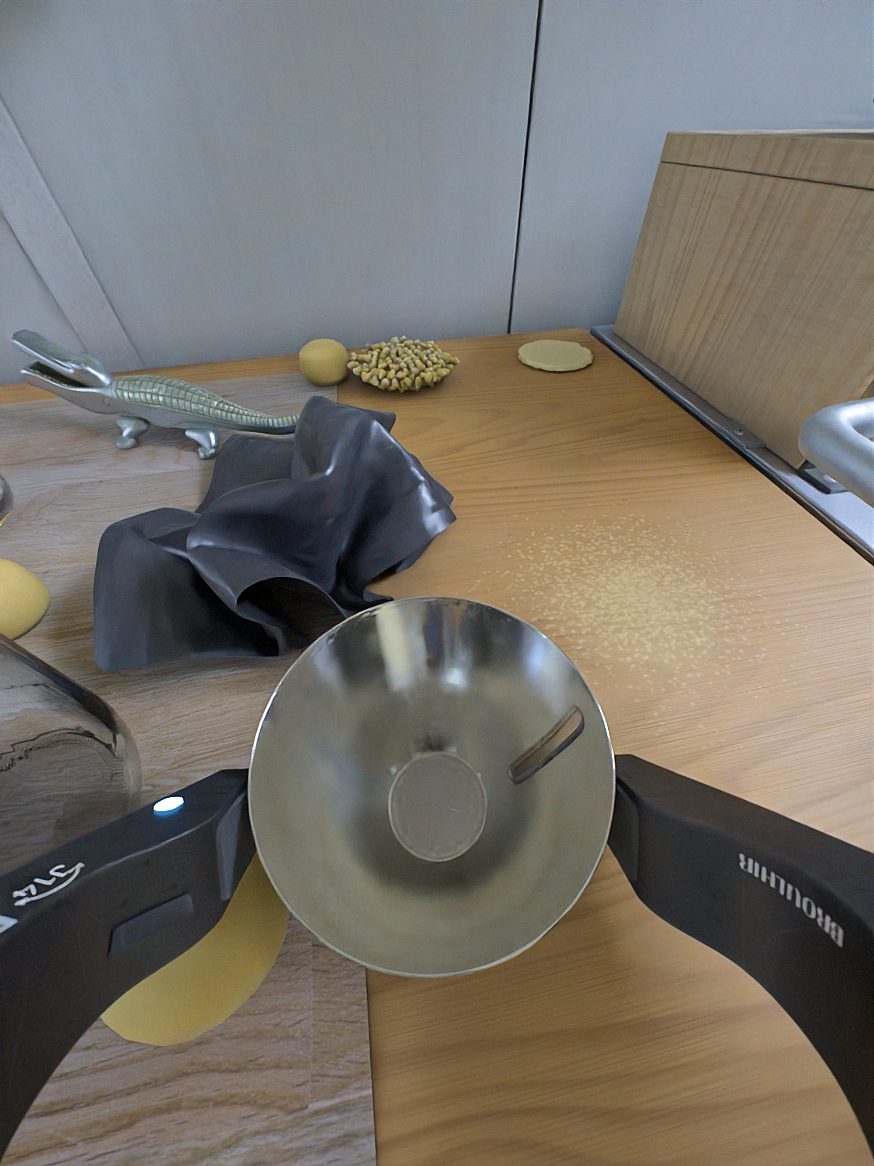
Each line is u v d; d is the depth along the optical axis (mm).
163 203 373
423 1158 105
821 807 157
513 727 134
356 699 131
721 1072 114
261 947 114
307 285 441
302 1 305
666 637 210
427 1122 109
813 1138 105
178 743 178
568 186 418
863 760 168
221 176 367
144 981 103
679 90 378
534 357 434
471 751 151
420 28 325
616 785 86
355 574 205
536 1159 105
